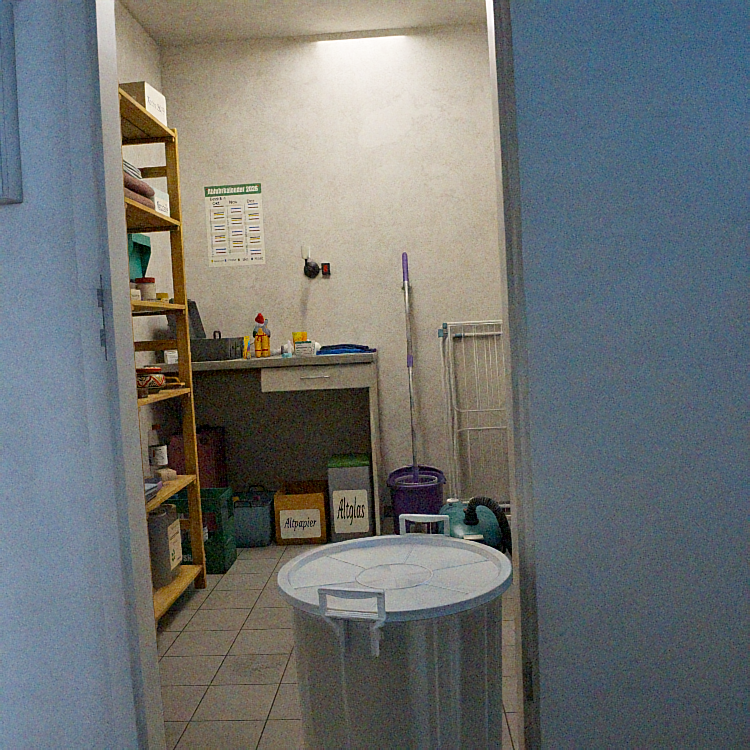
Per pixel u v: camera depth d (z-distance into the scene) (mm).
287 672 2194
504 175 1529
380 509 3632
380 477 3800
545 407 1471
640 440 1446
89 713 1622
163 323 3793
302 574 1538
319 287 3945
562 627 1492
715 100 1384
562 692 1501
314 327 3958
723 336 1409
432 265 3915
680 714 1465
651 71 1399
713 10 1373
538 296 1460
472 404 3948
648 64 1399
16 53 1544
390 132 3884
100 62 1558
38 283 1571
